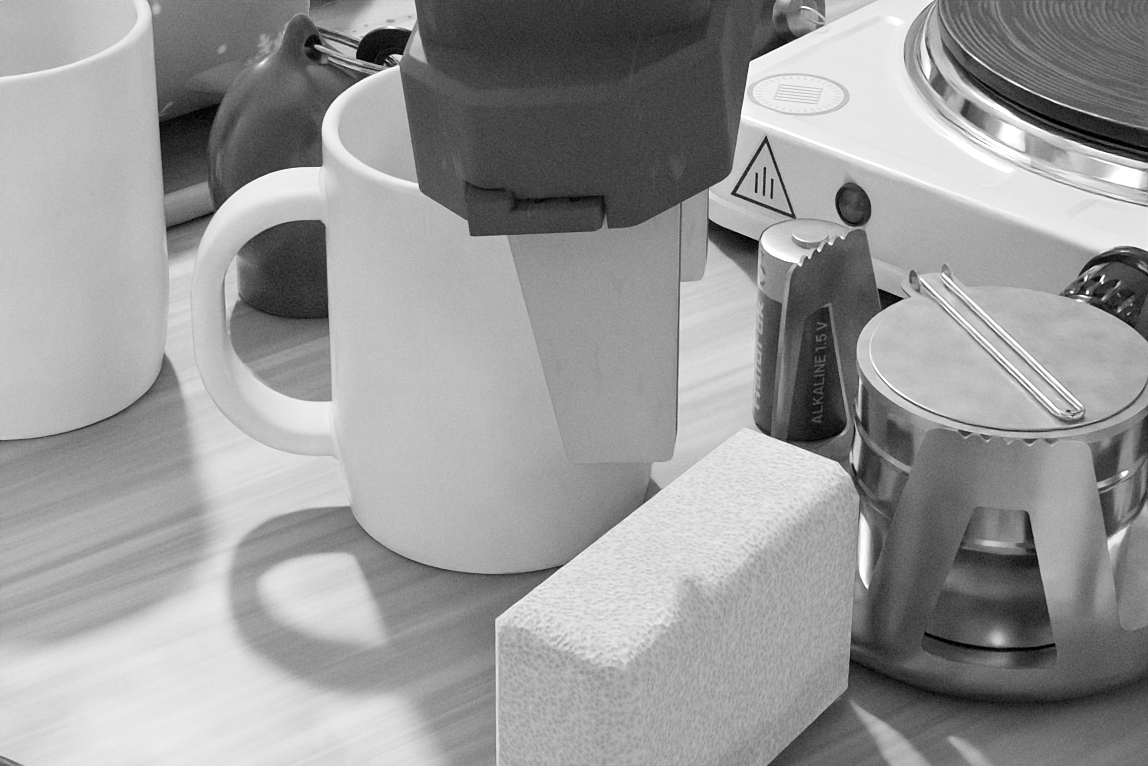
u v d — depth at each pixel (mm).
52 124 658
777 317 686
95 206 675
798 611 562
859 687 605
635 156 433
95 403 699
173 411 710
